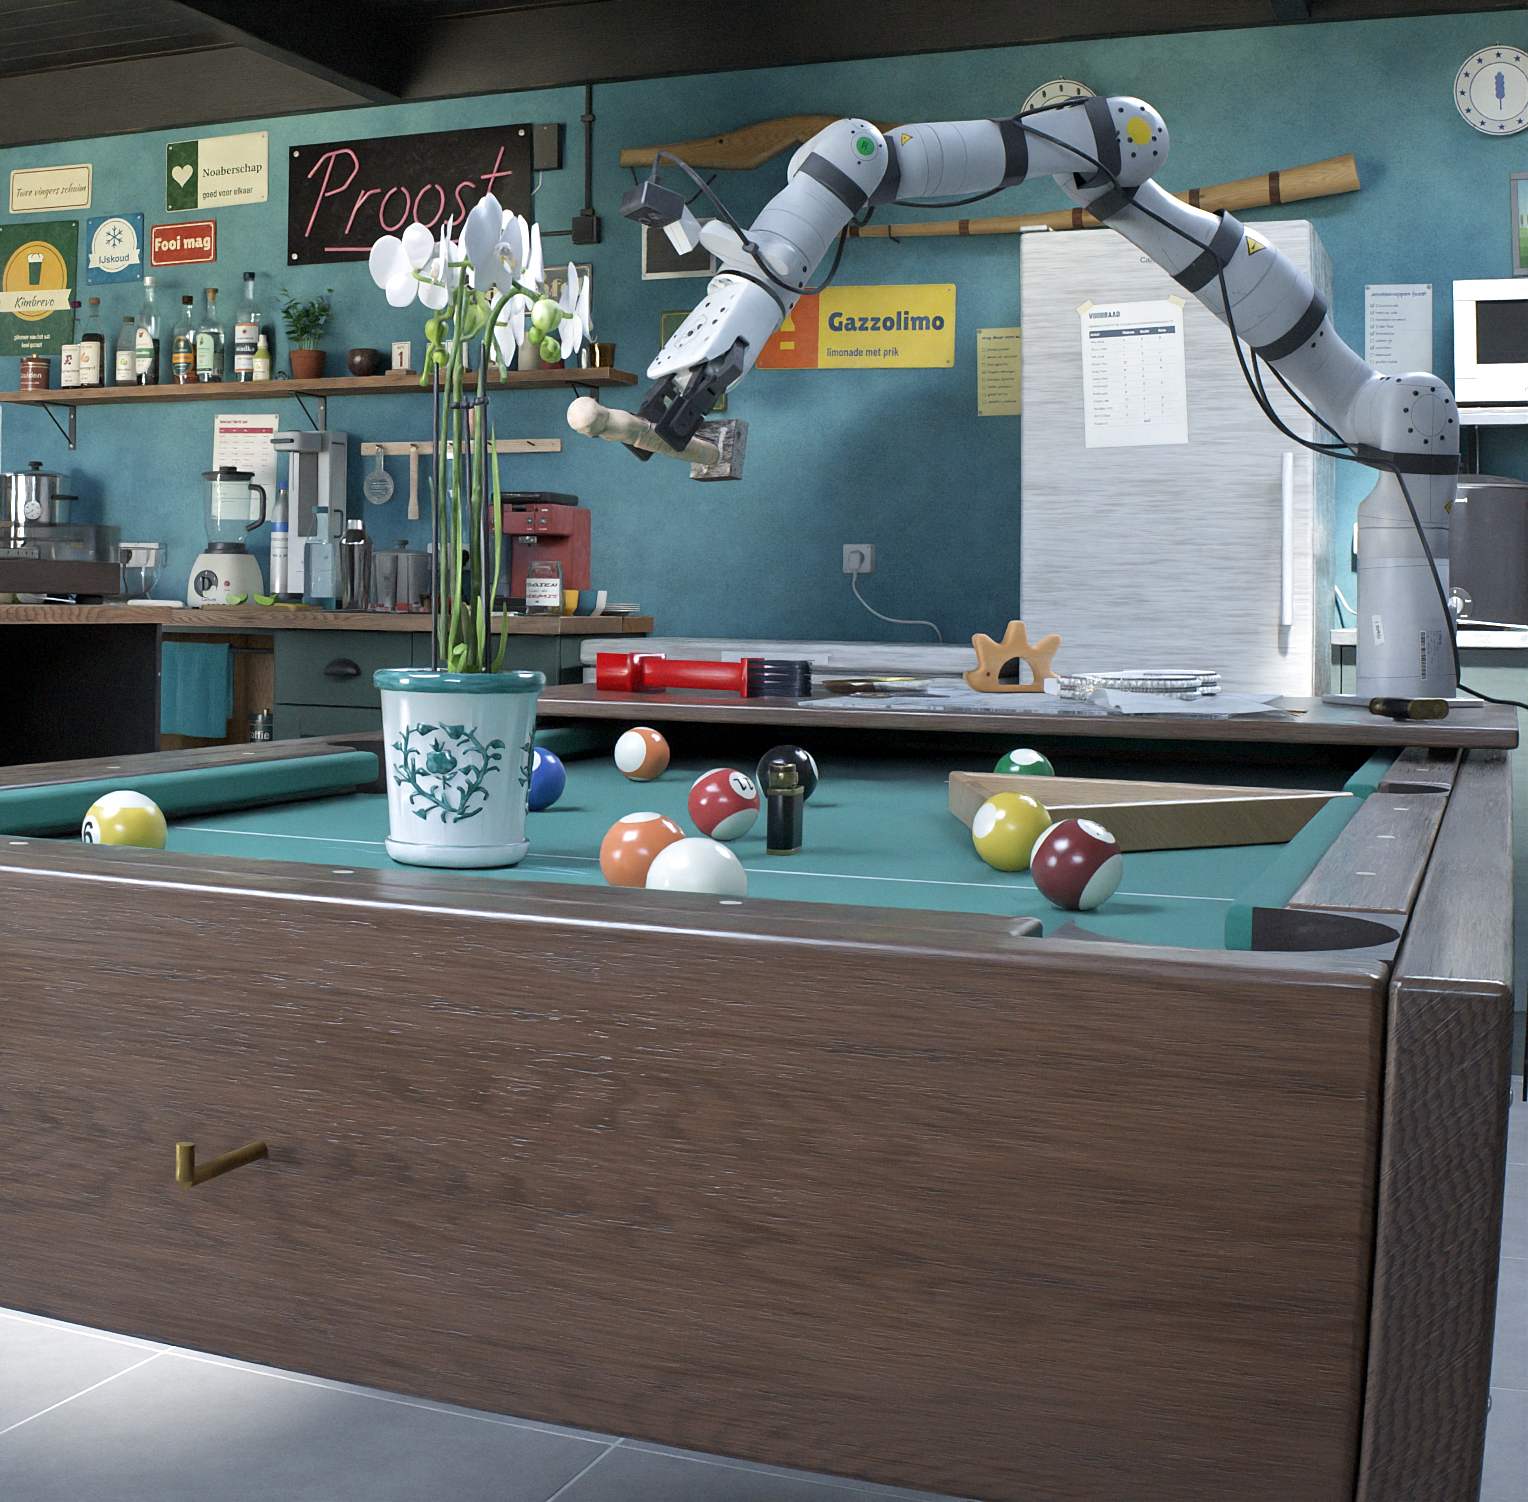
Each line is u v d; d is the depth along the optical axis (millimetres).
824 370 5394
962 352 5225
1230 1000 756
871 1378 815
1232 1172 753
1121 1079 774
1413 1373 718
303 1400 2505
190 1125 969
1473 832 1199
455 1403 903
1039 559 4500
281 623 5437
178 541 6312
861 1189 820
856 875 1337
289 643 5464
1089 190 2117
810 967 834
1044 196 5134
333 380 5847
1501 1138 710
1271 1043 749
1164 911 1175
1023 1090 792
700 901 929
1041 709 1966
